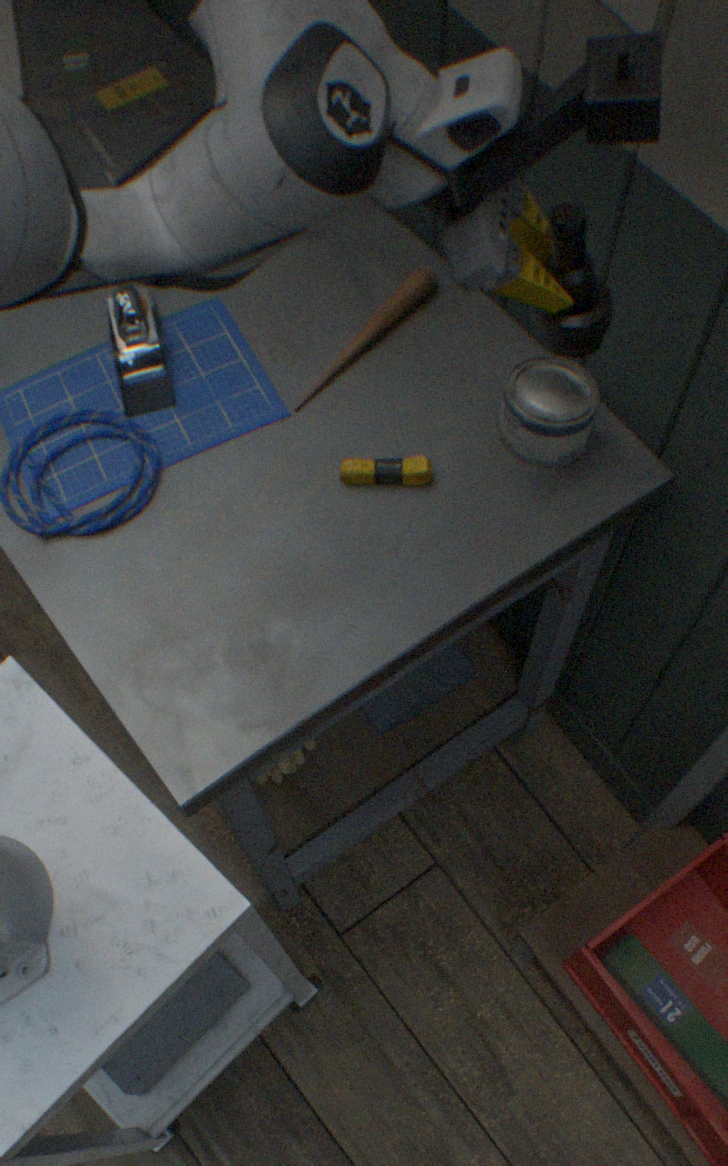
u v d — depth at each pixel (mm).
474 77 510
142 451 1044
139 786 1890
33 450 1047
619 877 1590
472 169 570
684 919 1569
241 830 1283
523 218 632
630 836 1871
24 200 345
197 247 531
